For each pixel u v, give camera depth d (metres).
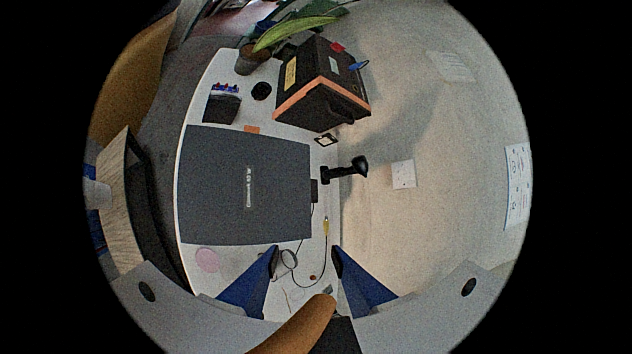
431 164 0.406
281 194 0.499
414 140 0.459
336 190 0.670
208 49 0.925
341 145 0.723
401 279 0.422
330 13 0.603
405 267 0.425
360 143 0.644
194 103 0.361
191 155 0.346
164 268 0.576
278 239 0.471
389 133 0.540
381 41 0.500
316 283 0.551
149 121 0.623
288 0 0.615
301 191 0.544
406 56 0.416
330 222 0.630
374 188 0.582
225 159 0.408
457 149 0.315
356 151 0.658
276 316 0.419
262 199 0.460
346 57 0.469
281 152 0.517
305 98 0.408
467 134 0.265
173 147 0.823
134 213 0.472
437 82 0.331
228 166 0.411
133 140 0.267
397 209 0.499
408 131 0.476
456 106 0.285
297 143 0.558
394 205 0.510
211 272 0.323
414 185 0.427
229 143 0.418
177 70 0.731
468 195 0.270
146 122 0.595
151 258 0.497
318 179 0.619
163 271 0.552
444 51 0.185
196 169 0.353
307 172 0.568
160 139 0.736
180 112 0.849
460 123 0.287
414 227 0.436
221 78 0.418
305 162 0.568
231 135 0.424
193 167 0.348
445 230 0.333
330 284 0.592
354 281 0.060
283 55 1.365
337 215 0.657
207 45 0.899
